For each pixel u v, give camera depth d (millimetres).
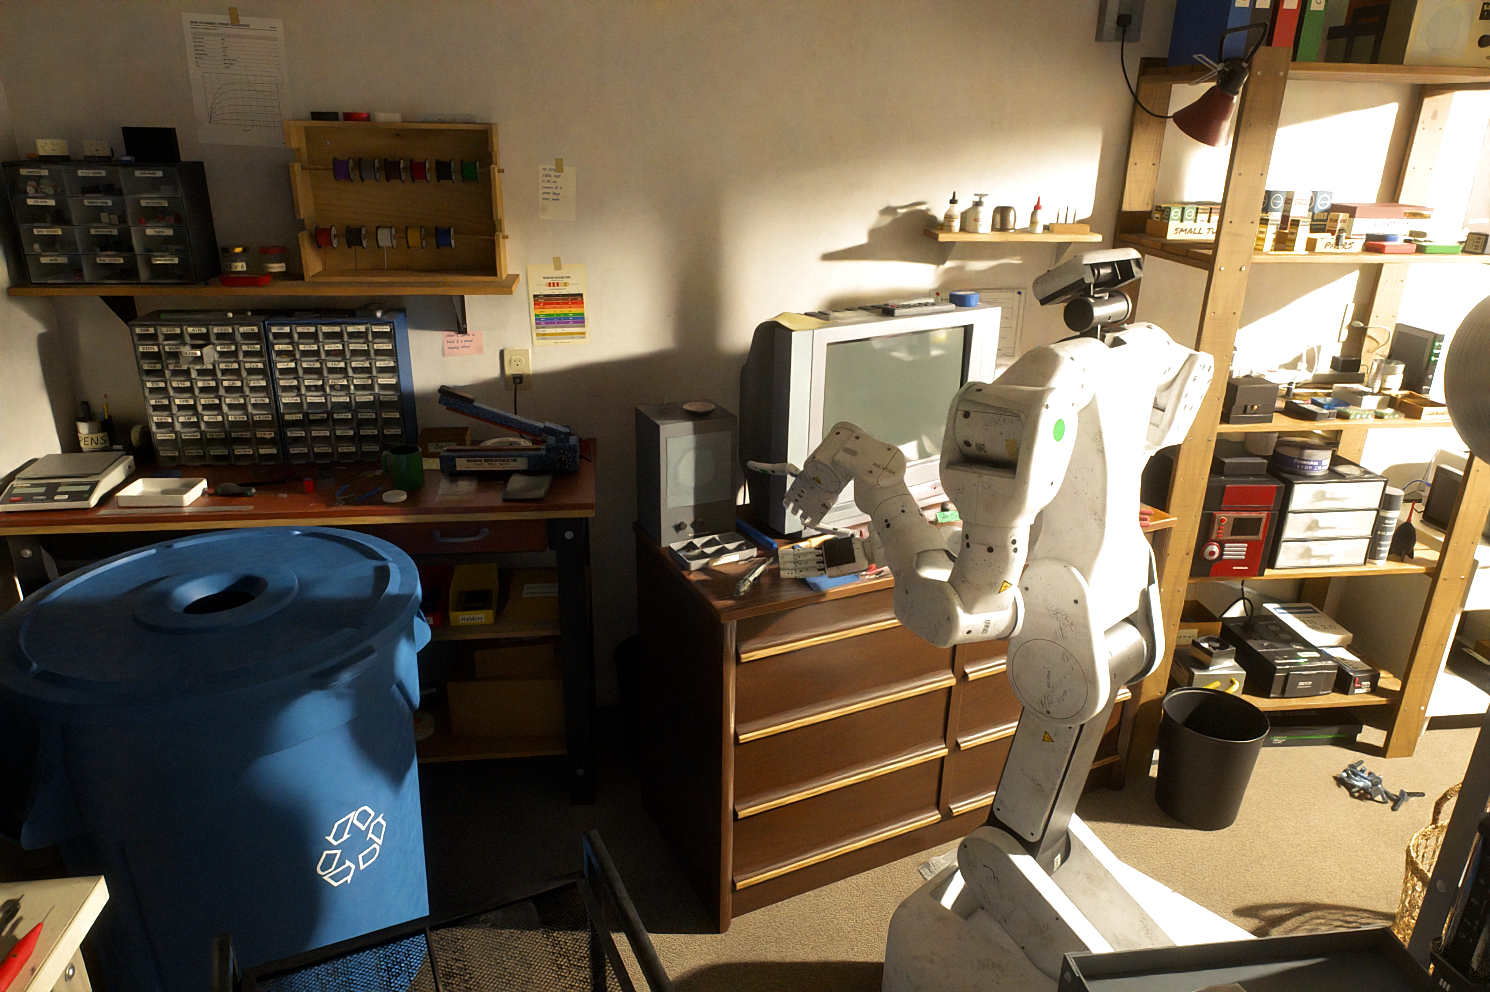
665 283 2603
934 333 2274
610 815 2558
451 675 2574
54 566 2213
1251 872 2411
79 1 2211
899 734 2265
